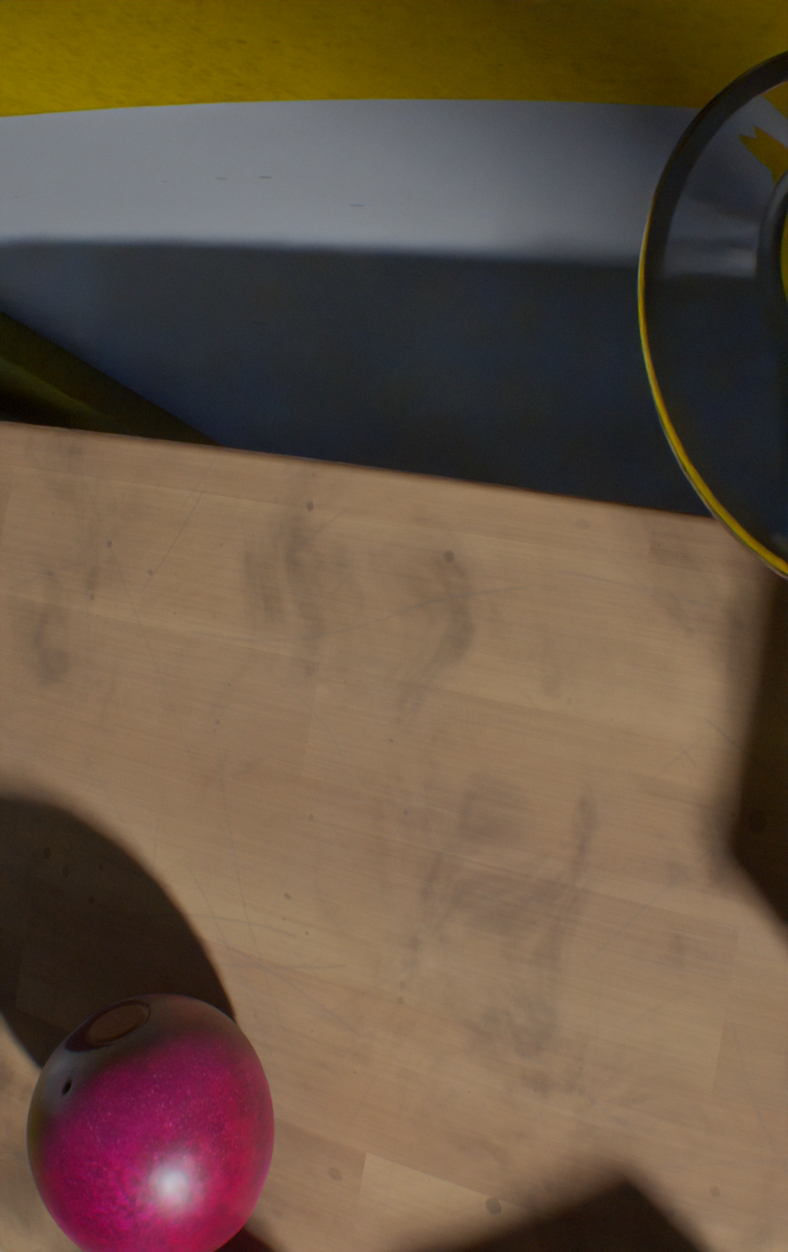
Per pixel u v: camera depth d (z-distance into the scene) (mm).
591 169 500
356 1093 453
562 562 449
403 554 473
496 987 438
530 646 450
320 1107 458
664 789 425
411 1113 444
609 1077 419
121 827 507
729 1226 396
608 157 487
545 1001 431
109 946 502
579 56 374
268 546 497
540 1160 424
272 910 476
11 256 762
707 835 417
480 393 816
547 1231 419
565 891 433
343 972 461
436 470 1035
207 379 935
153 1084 407
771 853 408
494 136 495
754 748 414
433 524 470
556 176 514
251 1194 421
